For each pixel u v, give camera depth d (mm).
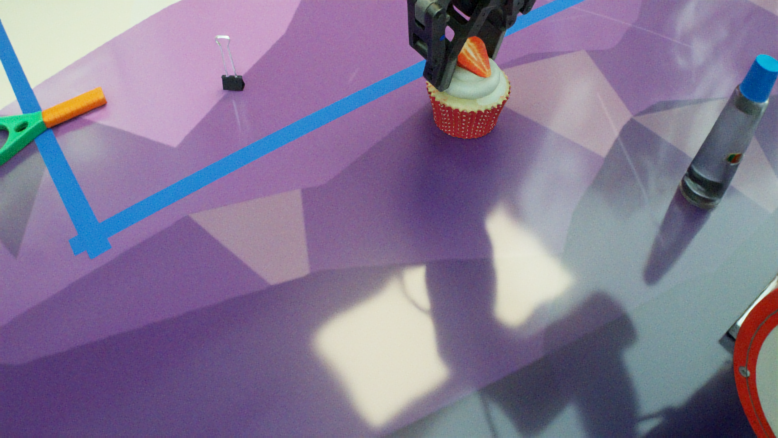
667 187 469
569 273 421
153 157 495
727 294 408
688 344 385
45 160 496
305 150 497
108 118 527
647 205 458
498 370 378
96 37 607
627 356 381
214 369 380
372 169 483
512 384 372
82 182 480
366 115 522
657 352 382
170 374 377
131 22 621
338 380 375
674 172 479
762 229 442
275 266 428
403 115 521
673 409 358
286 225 450
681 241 437
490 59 480
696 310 401
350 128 512
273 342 392
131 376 376
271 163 489
